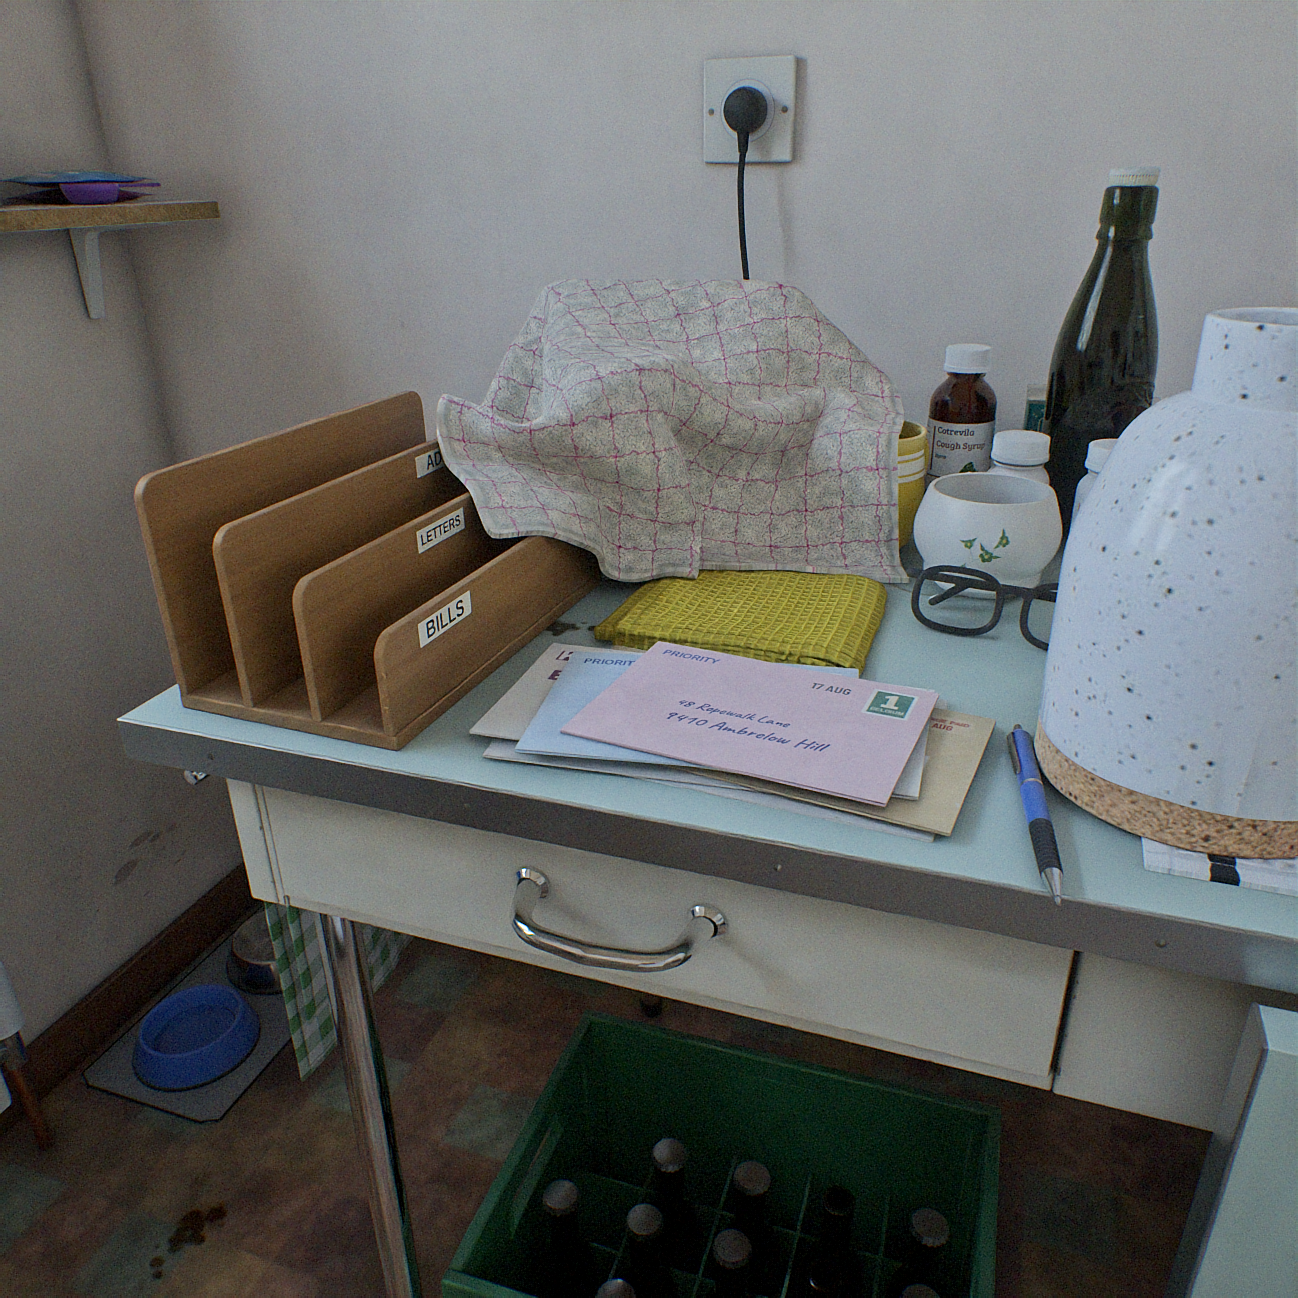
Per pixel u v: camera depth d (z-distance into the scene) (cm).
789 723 51.2
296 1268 104.7
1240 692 39.4
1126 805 43.6
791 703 53.1
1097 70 83.7
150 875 137.7
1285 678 38.7
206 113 111.4
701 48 92.8
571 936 49.8
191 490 54.1
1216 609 38.7
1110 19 82.1
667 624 62.4
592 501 68.7
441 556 61.2
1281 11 78.5
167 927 141.3
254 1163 115.9
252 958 144.9
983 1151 87.3
